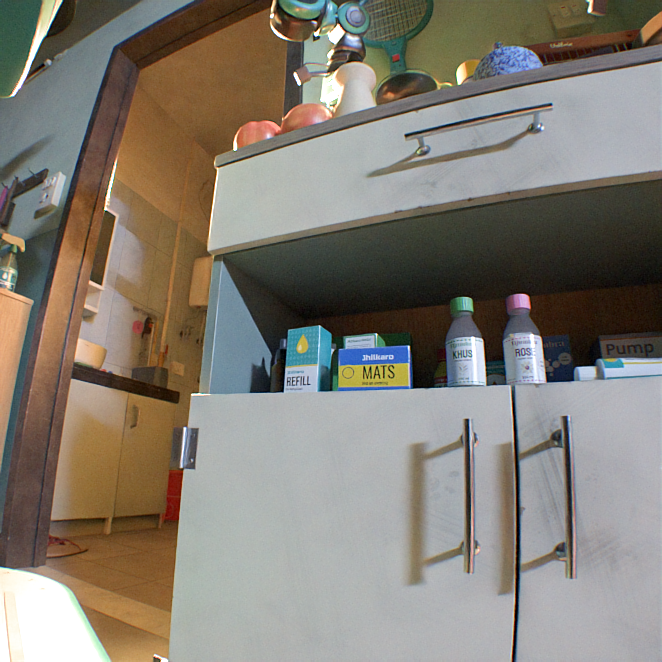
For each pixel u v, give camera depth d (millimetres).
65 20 619
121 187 2742
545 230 474
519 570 324
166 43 1672
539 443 345
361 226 516
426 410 402
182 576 477
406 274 626
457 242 524
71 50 2016
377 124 522
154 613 963
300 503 436
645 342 478
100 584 1138
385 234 522
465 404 386
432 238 521
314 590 402
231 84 2911
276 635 406
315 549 414
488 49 843
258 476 468
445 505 369
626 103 373
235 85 2919
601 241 478
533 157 413
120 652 733
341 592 390
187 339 3140
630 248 483
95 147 1571
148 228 2950
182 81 2899
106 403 1927
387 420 417
